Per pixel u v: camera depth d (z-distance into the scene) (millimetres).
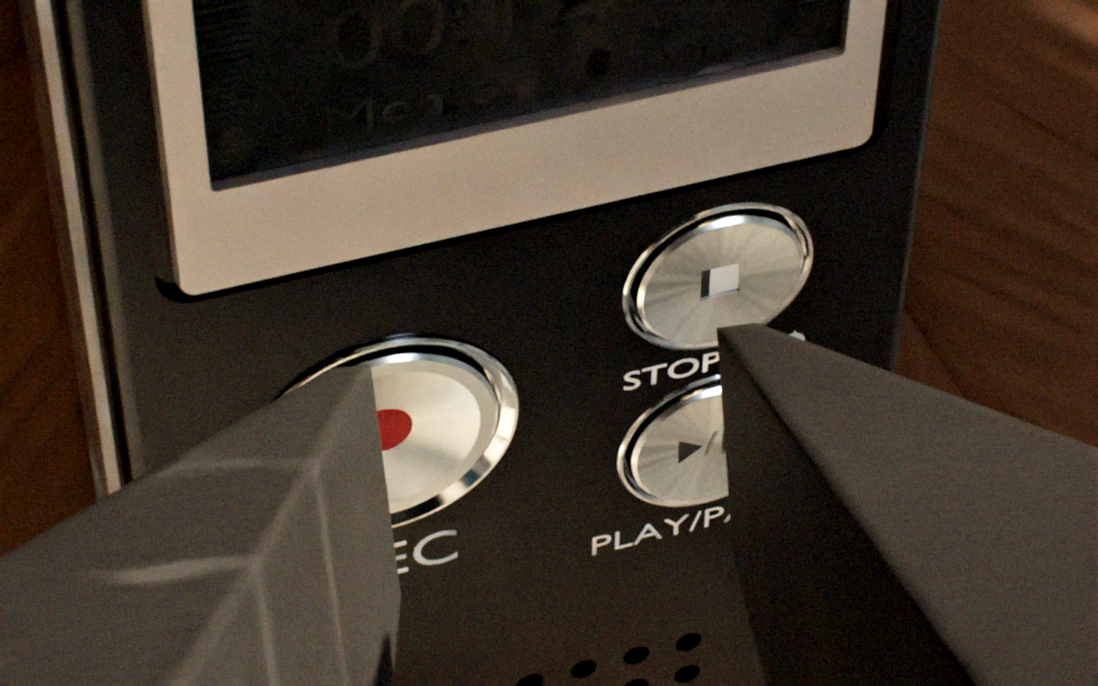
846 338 158
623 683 173
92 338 148
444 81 137
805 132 146
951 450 102
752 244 151
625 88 141
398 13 134
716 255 150
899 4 143
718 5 139
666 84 142
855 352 159
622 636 170
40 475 167
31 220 156
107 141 134
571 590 166
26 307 159
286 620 103
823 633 106
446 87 138
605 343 153
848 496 99
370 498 120
